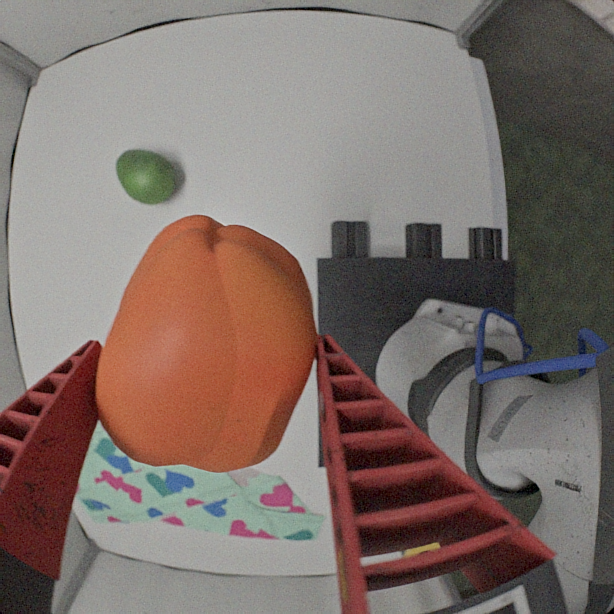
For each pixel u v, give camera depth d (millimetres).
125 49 371
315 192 427
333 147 419
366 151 422
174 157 409
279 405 86
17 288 417
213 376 77
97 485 470
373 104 412
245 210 425
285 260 105
